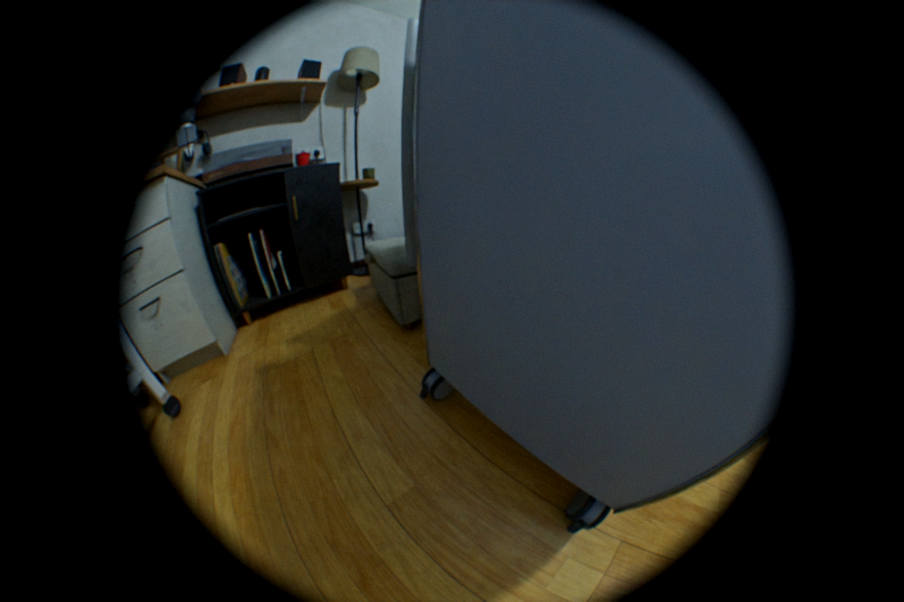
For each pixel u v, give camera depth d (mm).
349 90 640
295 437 262
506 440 309
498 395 232
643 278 81
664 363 77
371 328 636
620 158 66
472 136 134
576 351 132
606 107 54
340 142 821
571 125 76
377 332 617
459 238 196
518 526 163
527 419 201
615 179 74
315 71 366
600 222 91
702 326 55
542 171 106
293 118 540
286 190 514
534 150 103
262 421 265
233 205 525
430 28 83
